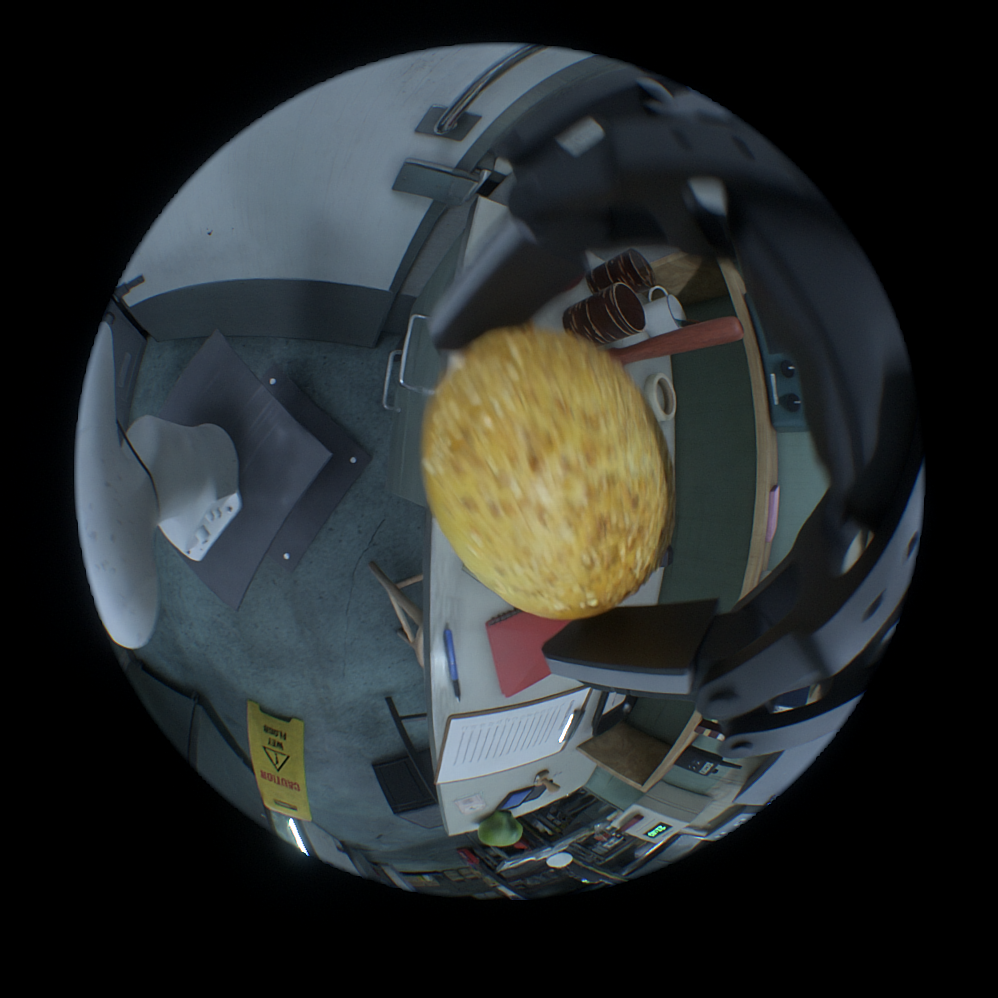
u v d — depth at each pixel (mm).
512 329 70
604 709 507
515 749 379
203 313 446
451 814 305
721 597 442
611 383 52
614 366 59
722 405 483
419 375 455
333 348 907
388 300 657
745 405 434
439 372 348
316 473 397
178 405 248
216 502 253
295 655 803
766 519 294
